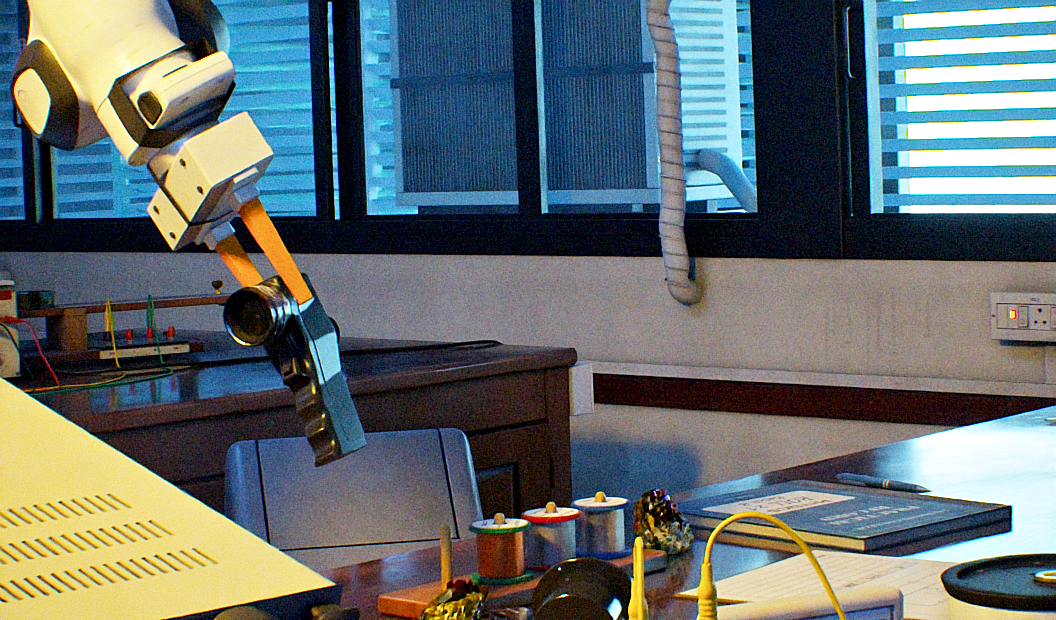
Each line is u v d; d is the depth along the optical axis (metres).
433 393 3.749
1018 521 2.077
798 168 4.531
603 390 4.925
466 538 3.136
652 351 4.840
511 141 5.487
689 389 4.765
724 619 1.383
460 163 5.599
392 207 7.011
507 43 5.468
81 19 1.675
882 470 2.428
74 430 1.309
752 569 1.894
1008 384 4.238
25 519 1.170
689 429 4.789
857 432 4.500
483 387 3.837
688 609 1.756
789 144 4.541
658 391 4.822
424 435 3.233
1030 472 2.367
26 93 1.751
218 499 3.394
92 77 1.686
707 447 4.760
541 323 5.048
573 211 5.358
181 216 1.697
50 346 4.047
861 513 2.086
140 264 6.002
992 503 2.105
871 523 2.030
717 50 5.327
